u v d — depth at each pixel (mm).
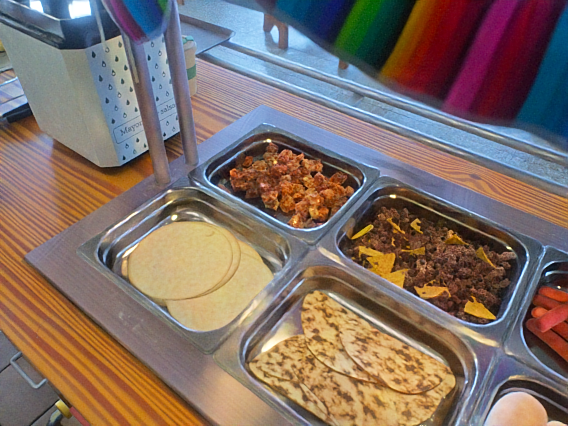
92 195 867
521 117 251
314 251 743
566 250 763
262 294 677
